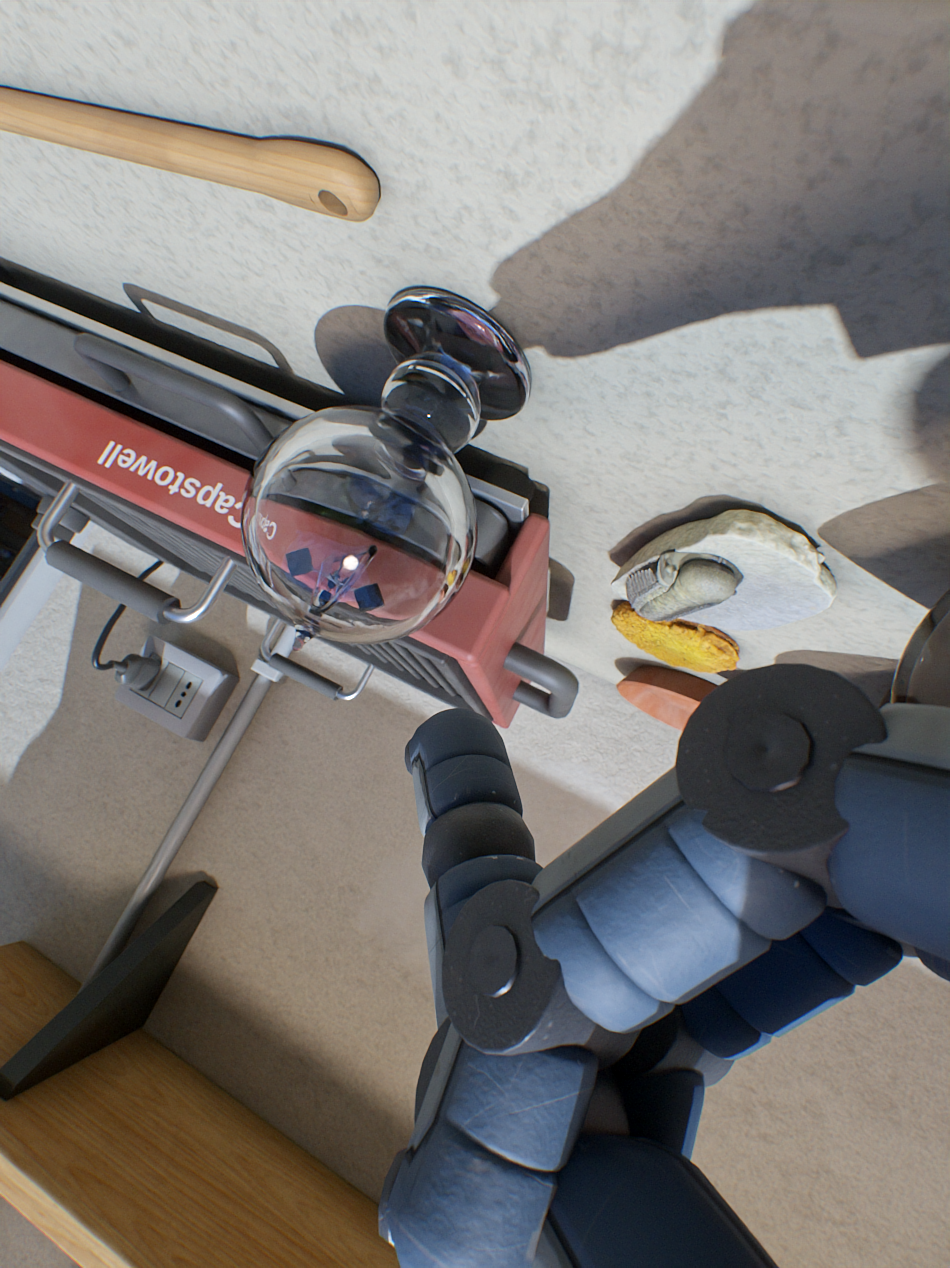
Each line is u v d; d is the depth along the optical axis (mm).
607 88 121
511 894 65
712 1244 52
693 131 121
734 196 128
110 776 686
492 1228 53
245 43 150
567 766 616
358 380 282
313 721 667
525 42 120
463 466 313
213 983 616
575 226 153
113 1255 400
